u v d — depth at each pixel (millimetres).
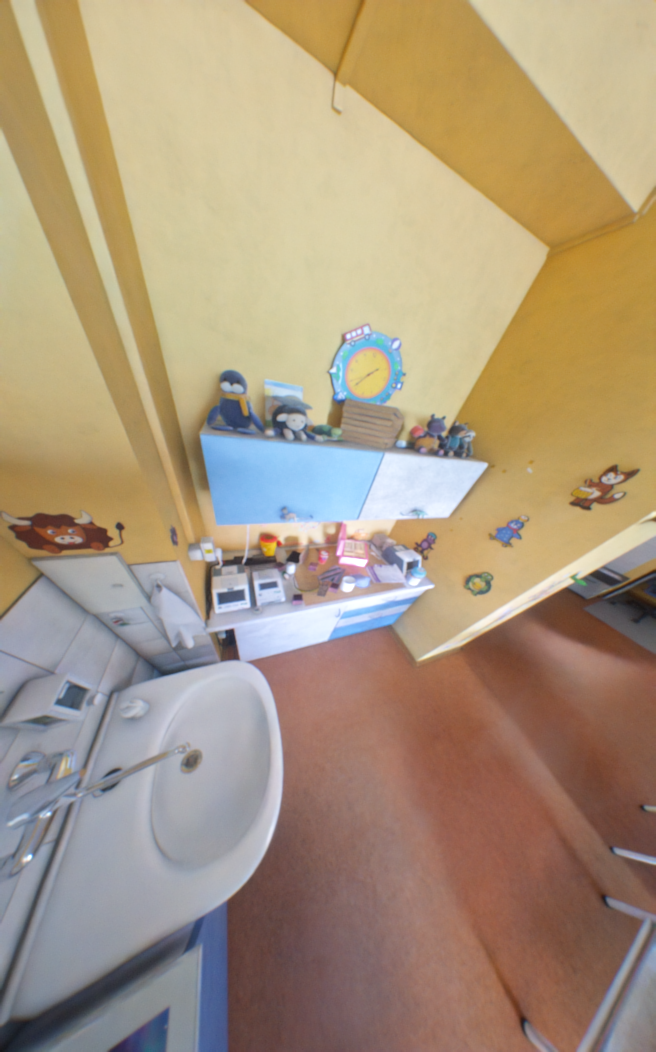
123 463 442
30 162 244
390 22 415
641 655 2178
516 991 765
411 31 420
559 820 1131
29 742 476
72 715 502
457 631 1356
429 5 391
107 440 408
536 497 943
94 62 419
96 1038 353
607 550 883
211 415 685
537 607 2561
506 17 398
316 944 780
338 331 816
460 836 1037
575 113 496
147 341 582
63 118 281
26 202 239
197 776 720
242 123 500
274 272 670
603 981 803
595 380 765
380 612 1594
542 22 412
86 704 545
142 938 443
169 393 761
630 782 1309
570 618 2485
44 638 534
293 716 1328
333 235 654
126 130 469
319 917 822
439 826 1052
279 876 879
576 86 472
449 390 1119
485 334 980
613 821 1158
